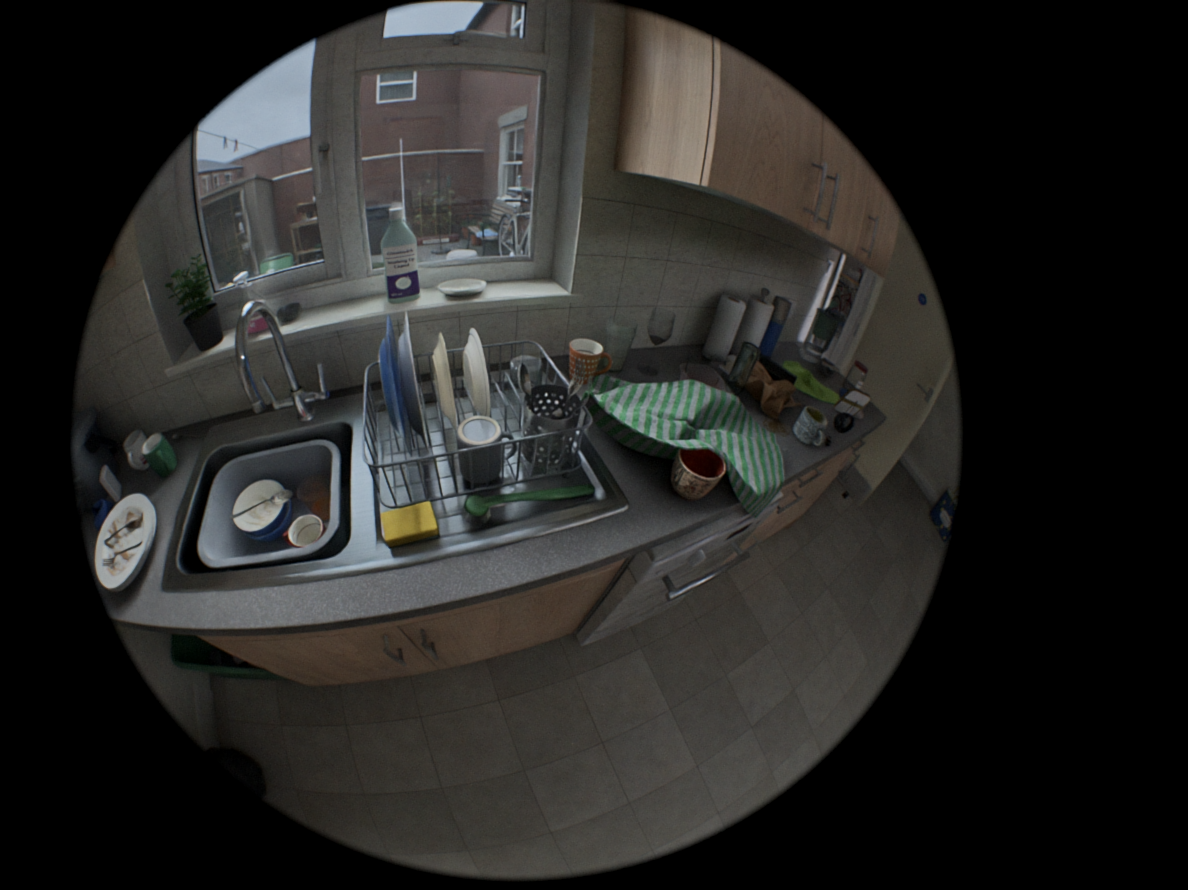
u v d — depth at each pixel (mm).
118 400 544
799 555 1459
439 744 888
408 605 466
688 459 662
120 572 341
